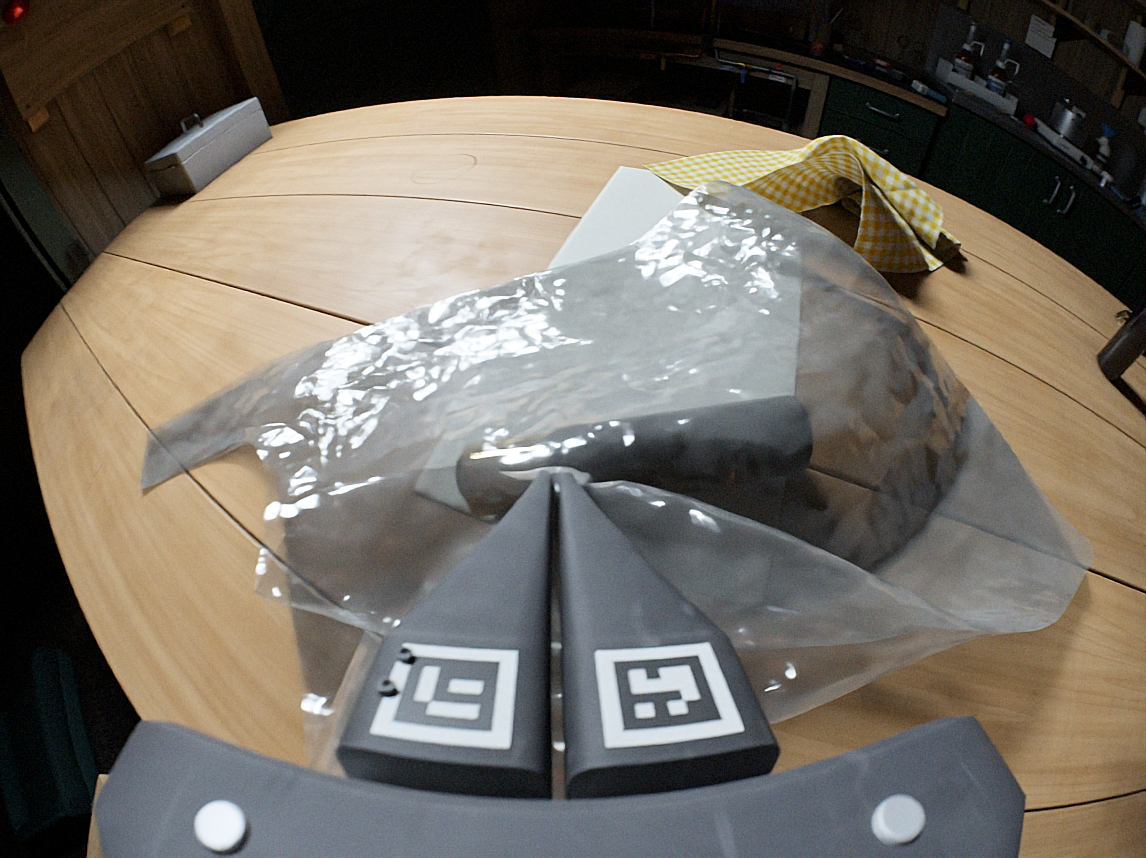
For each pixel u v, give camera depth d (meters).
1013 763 0.090
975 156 1.056
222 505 0.182
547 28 1.375
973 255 0.272
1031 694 0.105
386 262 0.275
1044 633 0.119
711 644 0.059
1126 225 0.725
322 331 0.244
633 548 0.090
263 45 0.573
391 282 0.262
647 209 0.288
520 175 0.329
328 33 0.733
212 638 0.144
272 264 0.296
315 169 0.405
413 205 0.316
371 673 0.050
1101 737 0.074
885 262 0.245
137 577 0.157
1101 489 0.150
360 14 0.776
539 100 0.448
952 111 0.981
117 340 0.282
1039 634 0.120
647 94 1.745
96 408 0.232
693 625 0.064
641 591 0.074
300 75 0.757
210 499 0.184
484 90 1.449
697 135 0.368
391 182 0.348
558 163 0.338
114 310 0.318
